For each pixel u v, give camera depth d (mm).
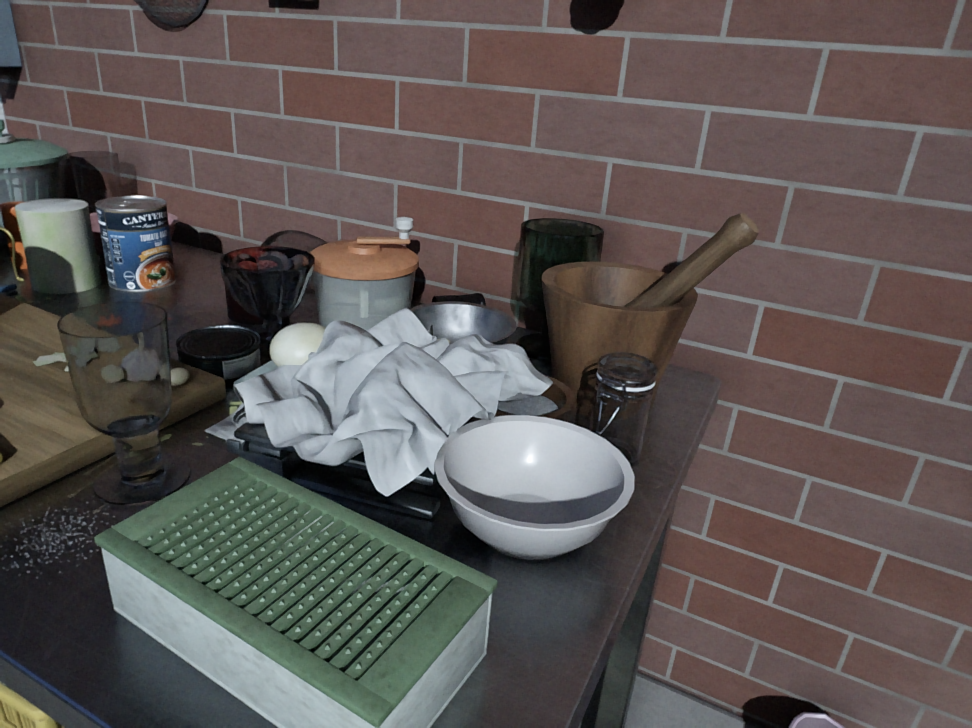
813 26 660
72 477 543
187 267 1040
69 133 1227
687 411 714
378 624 353
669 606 973
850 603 845
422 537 504
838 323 741
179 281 980
